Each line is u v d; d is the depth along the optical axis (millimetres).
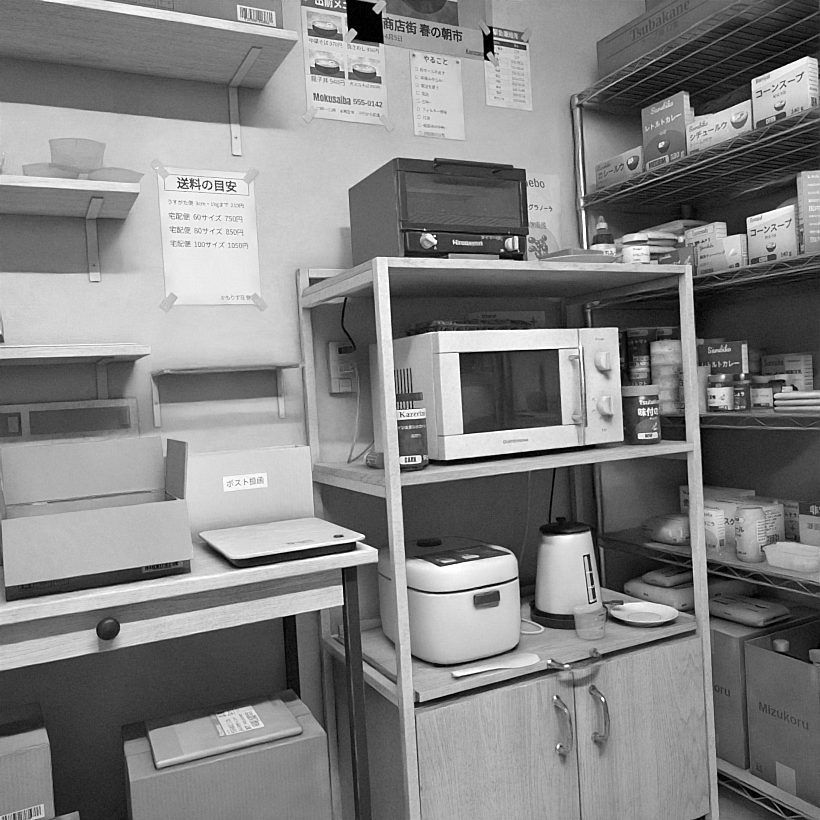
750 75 2115
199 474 1517
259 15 1506
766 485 2154
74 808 1574
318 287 1659
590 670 1600
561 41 2139
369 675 1539
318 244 1816
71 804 1572
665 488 2308
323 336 1821
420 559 1598
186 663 1676
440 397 1512
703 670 1748
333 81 1833
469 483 2000
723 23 1663
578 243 2163
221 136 1714
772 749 1720
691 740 1728
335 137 1836
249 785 1302
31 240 1542
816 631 1877
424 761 1424
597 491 2139
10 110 1527
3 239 1520
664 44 1812
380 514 1886
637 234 1744
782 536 1890
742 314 2189
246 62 1600
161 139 1656
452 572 1523
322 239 1820
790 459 2081
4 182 1327
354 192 1688
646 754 1668
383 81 1892
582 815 1589
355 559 1338
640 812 1660
